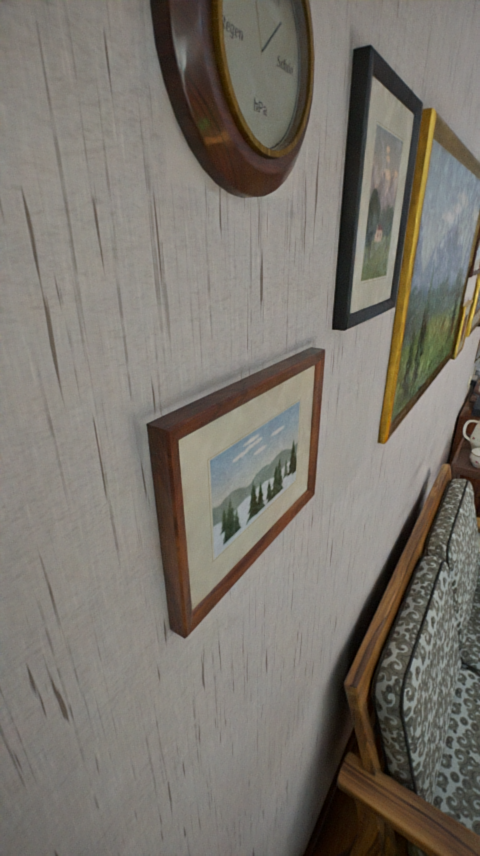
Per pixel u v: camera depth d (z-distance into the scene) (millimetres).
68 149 196
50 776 277
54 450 225
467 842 861
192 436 304
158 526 314
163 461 283
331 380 557
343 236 472
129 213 232
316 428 499
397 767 966
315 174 398
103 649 293
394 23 474
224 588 390
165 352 280
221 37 226
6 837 257
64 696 272
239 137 263
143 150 231
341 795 1407
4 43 165
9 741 242
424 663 1007
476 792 1080
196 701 432
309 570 661
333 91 392
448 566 1332
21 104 175
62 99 189
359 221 482
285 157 311
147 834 406
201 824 516
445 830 879
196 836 511
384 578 1384
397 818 898
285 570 569
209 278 301
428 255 819
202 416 299
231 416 342
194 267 286
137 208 236
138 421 273
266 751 682
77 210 206
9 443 203
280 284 388
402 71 527
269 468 425
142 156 231
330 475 645
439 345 1190
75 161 200
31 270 194
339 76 395
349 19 388
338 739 1313
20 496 214
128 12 206
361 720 928
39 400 211
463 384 2304
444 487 1688
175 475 288
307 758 973
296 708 785
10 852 262
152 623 336
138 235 240
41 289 200
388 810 911
